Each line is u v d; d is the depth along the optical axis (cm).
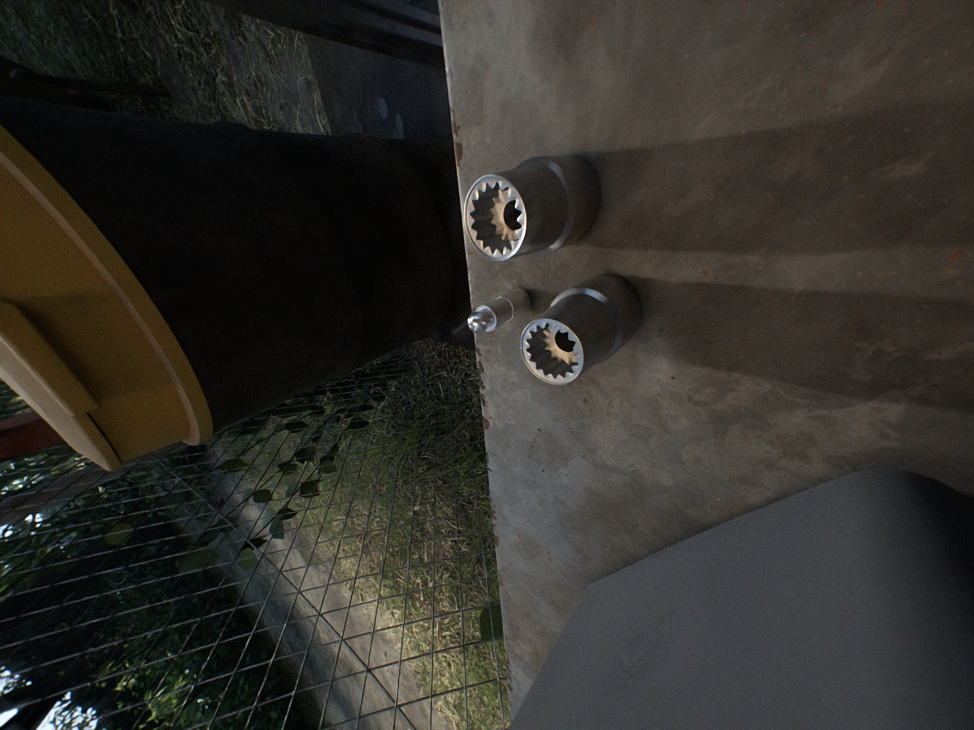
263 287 66.0
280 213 69.1
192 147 66.3
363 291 80.3
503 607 31.8
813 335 11.7
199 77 185.5
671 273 13.2
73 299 52.6
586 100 12.7
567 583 24.8
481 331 15.0
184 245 59.2
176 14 175.1
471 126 15.5
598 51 12.1
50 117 59.2
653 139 12.0
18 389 58.9
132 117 67.6
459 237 100.6
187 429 70.2
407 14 59.3
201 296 60.1
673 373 14.6
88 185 55.3
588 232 14.3
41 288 51.2
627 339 13.9
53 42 254.9
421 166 97.2
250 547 94.8
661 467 16.7
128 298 54.2
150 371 58.8
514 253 11.4
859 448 12.4
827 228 10.7
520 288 17.2
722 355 13.3
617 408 16.8
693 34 10.8
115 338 55.3
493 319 15.3
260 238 66.0
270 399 79.1
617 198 13.2
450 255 97.8
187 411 65.6
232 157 69.0
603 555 21.5
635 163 12.5
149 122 67.6
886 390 11.5
